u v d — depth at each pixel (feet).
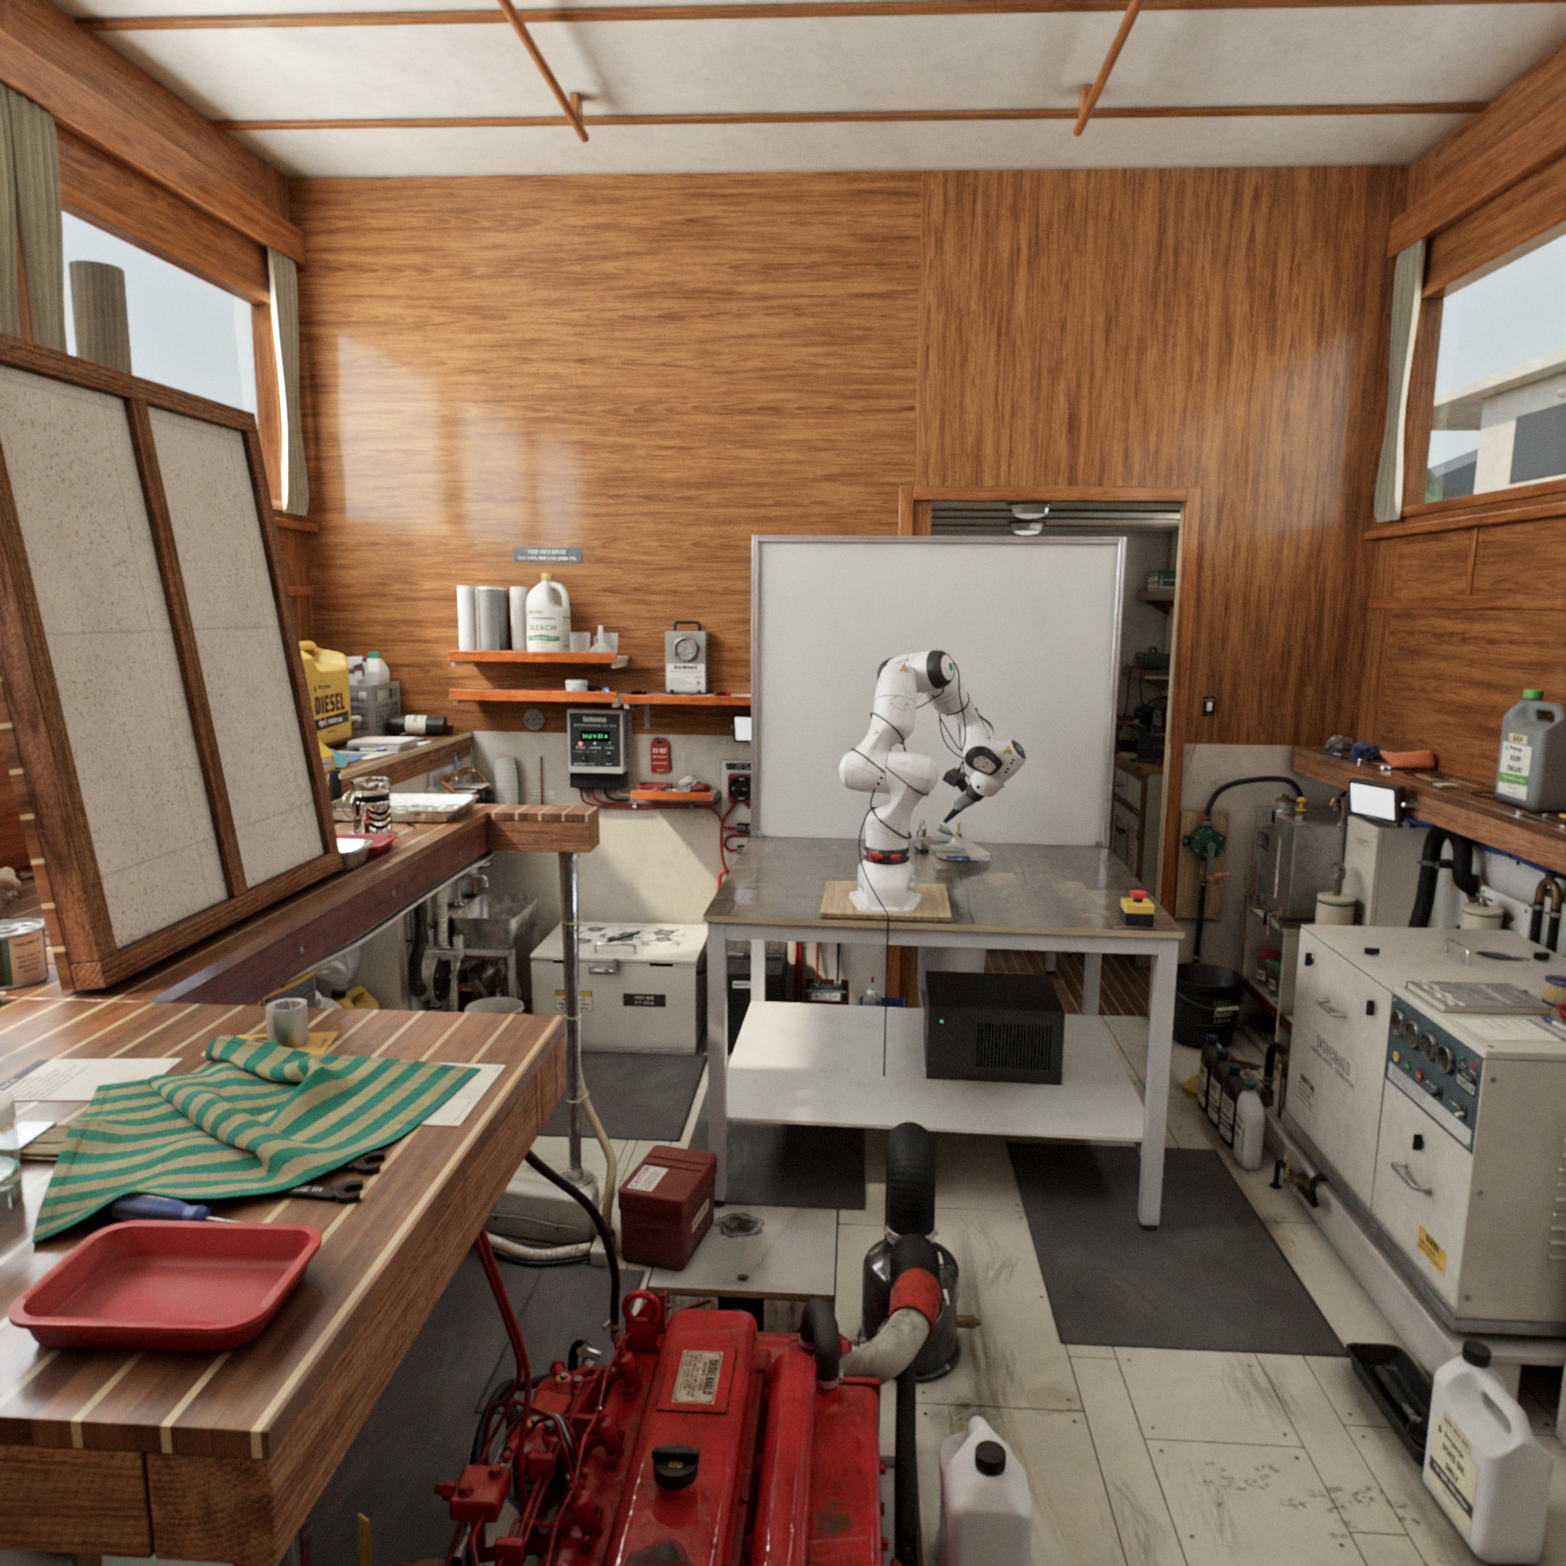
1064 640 11.630
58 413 4.674
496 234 12.935
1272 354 12.637
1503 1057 6.817
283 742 6.142
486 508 13.443
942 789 11.991
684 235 12.813
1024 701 11.766
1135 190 12.451
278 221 12.488
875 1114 9.649
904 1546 5.786
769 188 12.678
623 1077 12.139
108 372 4.968
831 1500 5.133
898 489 13.119
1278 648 13.147
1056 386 12.831
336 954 6.297
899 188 12.595
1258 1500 6.478
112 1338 2.369
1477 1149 6.919
